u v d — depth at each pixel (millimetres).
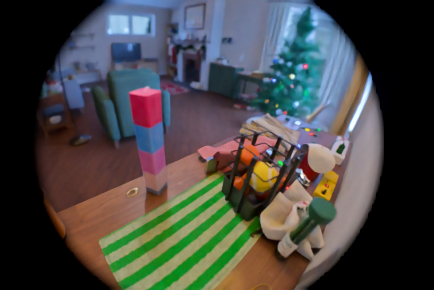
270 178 286
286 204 328
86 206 331
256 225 340
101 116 1644
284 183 329
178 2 4170
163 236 300
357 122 981
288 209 330
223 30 3854
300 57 1845
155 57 5657
